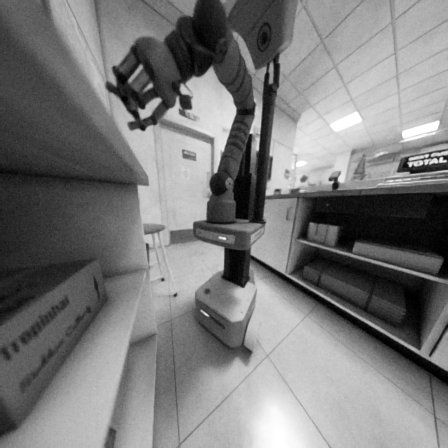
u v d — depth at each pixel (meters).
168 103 0.253
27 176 0.285
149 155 1.602
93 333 0.237
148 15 1.324
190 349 0.587
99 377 0.178
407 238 0.821
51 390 0.163
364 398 0.450
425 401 0.446
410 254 0.545
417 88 2.177
